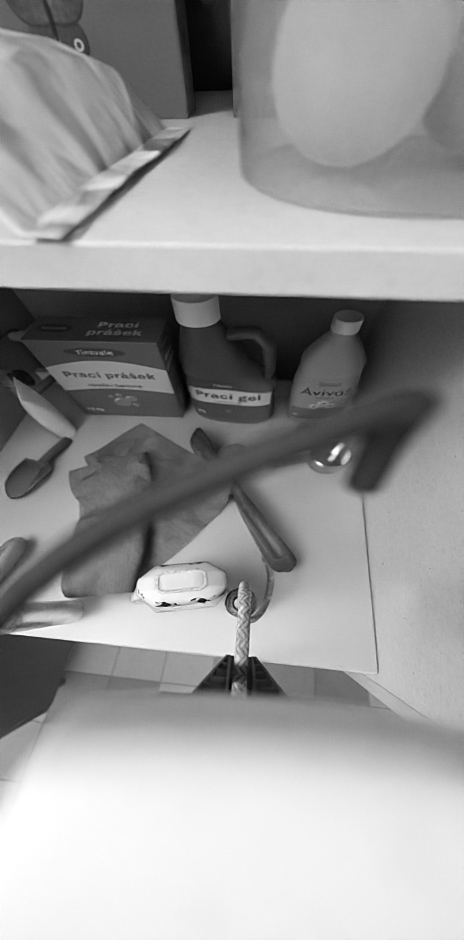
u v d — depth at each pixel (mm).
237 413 578
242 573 457
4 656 740
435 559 299
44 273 107
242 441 595
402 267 95
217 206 111
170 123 190
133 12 161
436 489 311
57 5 161
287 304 559
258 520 442
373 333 574
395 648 356
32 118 104
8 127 97
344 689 1054
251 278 102
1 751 984
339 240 93
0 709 747
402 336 439
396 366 448
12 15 164
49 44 124
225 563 466
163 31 166
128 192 121
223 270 101
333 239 94
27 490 518
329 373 475
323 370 470
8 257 103
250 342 652
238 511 513
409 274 96
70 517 513
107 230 101
